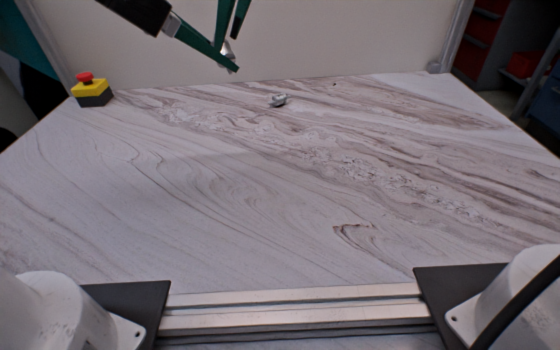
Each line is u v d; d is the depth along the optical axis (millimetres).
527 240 393
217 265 389
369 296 305
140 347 273
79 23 748
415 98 726
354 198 471
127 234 439
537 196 453
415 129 617
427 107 687
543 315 205
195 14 741
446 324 274
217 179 526
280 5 733
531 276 227
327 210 454
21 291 202
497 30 2183
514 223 416
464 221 423
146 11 279
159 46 791
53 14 732
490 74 2382
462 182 486
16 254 421
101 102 777
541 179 481
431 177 500
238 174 534
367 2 733
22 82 1326
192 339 307
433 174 505
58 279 248
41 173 569
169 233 436
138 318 294
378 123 644
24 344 196
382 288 310
